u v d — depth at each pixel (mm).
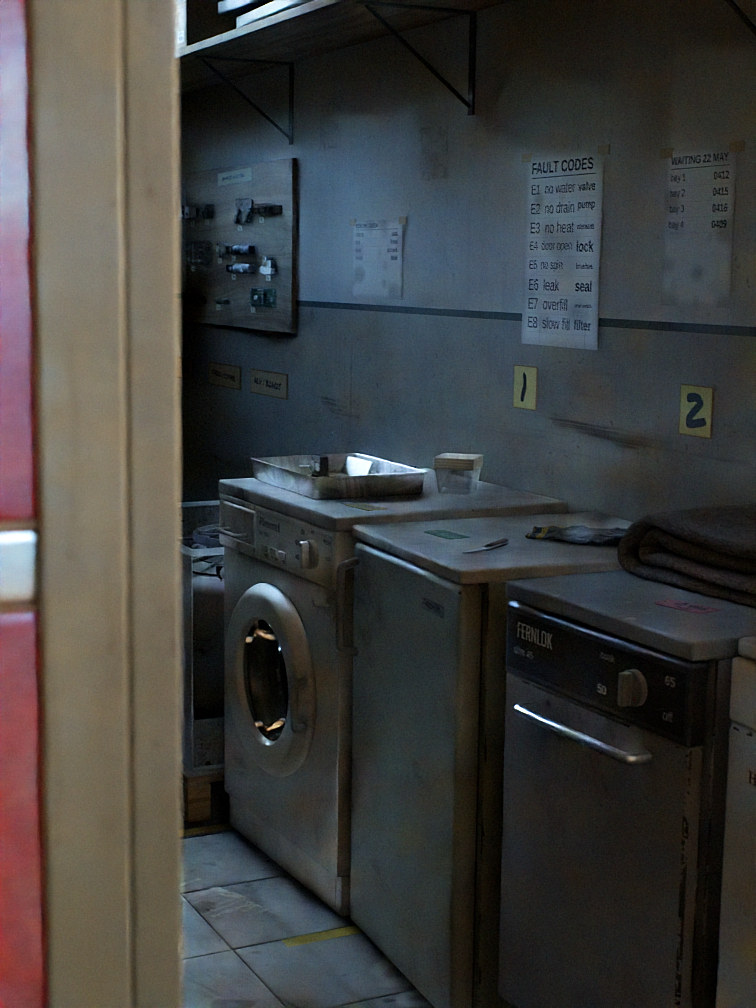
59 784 610
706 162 2908
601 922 2268
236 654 3436
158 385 605
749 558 2276
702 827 2118
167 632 621
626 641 2182
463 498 3293
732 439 2892
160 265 598
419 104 3905
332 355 4452
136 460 605
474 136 3672
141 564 612
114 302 592
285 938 3091
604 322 3239
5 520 592
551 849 2371
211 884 3355
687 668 2058
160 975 641
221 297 5168
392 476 3301
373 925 2961
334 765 3110
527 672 2396
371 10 3510
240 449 5139
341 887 3144
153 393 604
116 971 632
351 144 4265
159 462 610
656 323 3080
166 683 624
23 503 594
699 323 2960
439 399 3897
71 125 575
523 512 3224
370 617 2904
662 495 3093
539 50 3402
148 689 621
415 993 2863
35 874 617
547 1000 2406
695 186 2941
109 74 579
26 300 583
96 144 581
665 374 3063
